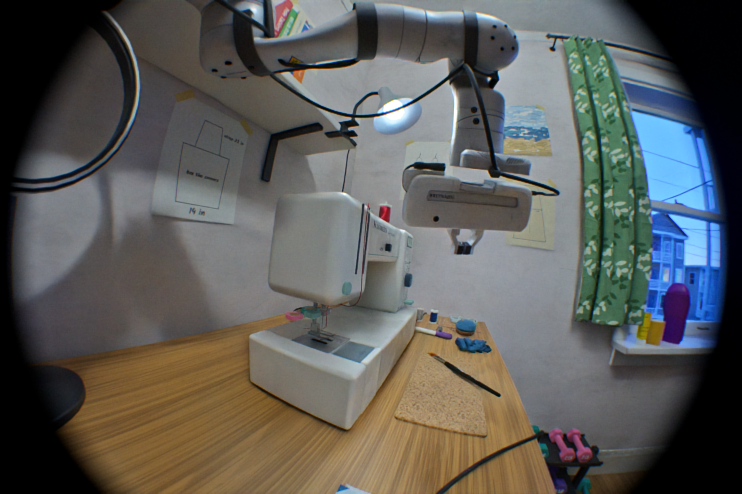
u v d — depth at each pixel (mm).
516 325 732
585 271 586
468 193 282
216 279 454
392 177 965
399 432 218
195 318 402
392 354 358
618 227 517
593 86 514
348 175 1000
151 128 270
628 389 487
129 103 164
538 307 703
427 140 910
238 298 516
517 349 720
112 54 159
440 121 890
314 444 186
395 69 990
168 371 238
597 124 552
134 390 172
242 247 520
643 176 461
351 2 754
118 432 107
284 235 260
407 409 261
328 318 408
